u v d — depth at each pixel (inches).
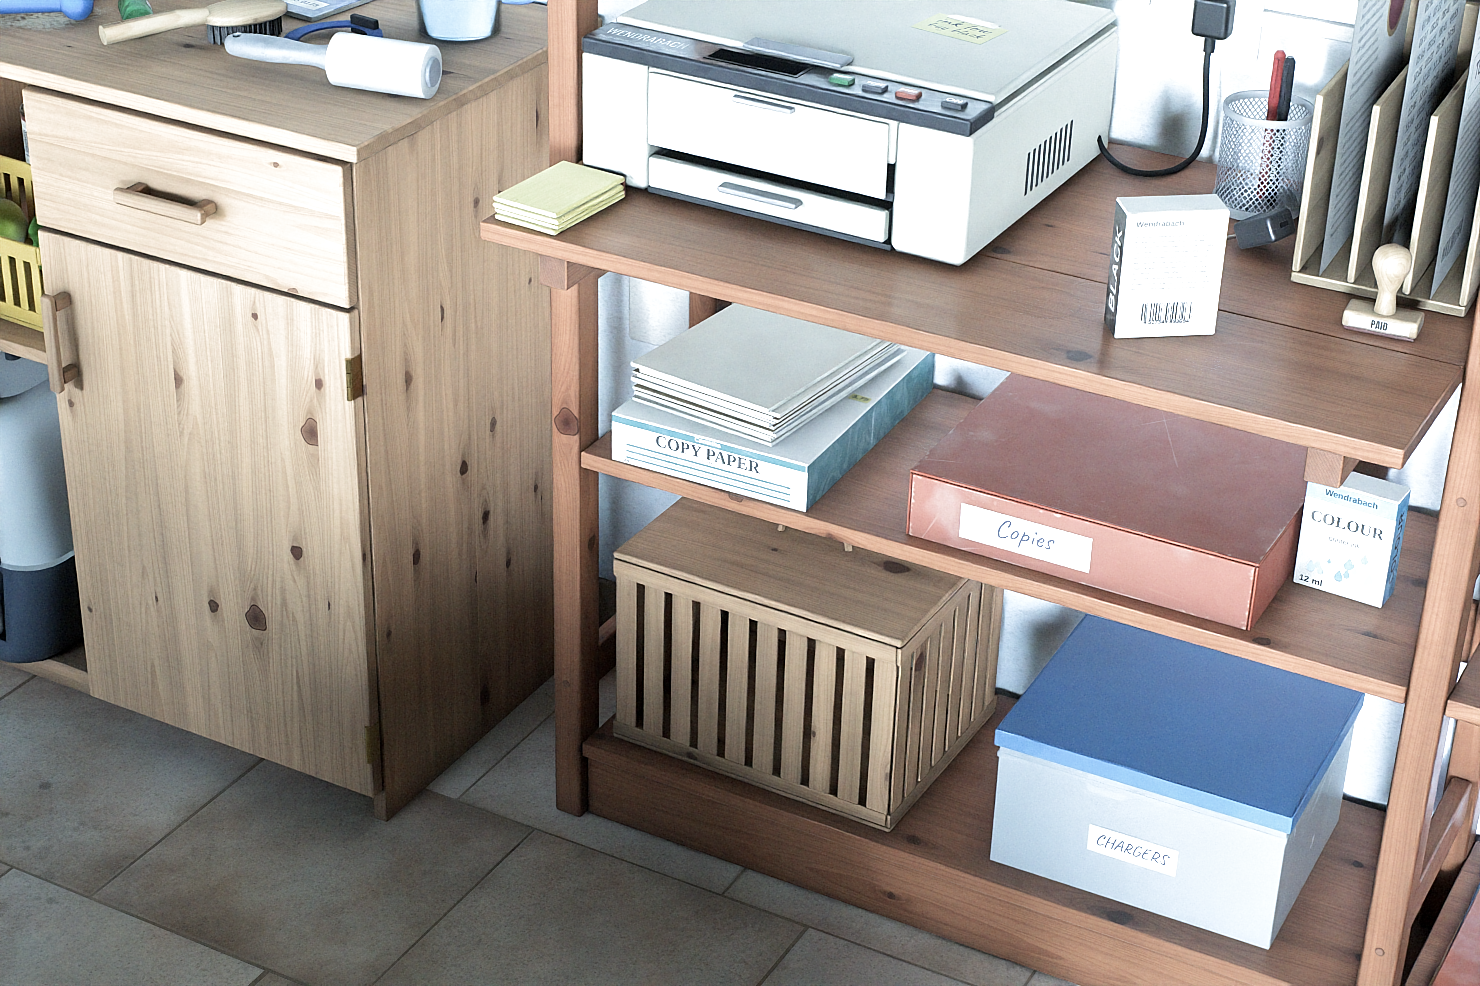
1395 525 91.26
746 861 107.17
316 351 99.12
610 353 115.90
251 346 100.68
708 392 99.01
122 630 111.49
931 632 101.61
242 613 107.35
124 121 98.94
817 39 91.15
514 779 112.70
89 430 107.18
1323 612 92.54
